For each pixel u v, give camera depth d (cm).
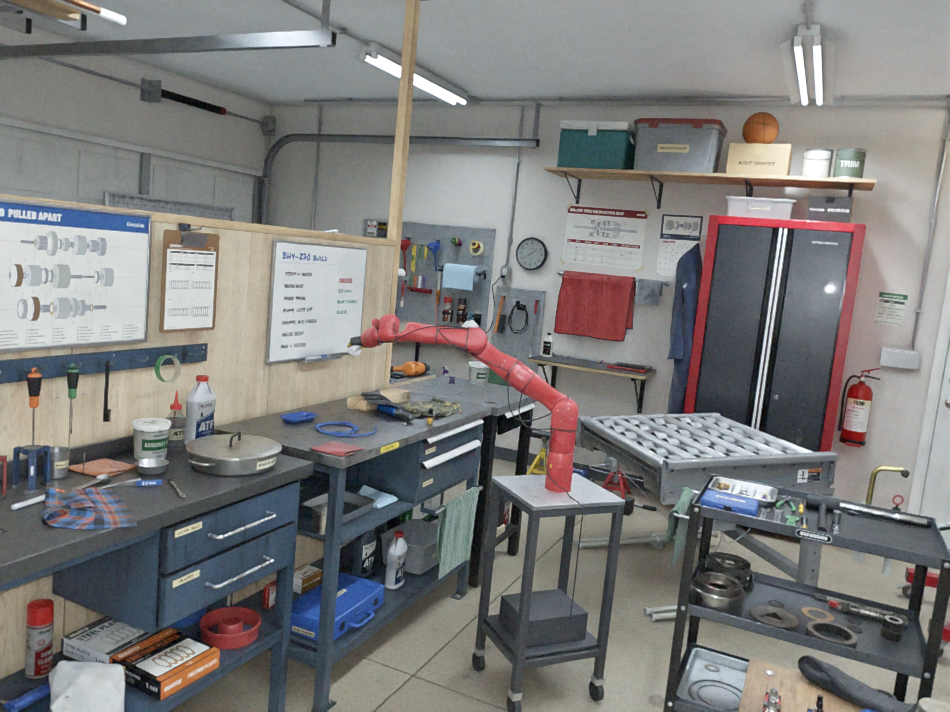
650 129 487.2
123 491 196.0
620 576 389.7
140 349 228.9
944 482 467.0
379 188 626.9
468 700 268.0
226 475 216.3
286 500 230.8
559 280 565.1
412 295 618.3
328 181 648.4
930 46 348.7
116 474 208.7
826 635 235.6
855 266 437.9
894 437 476.9
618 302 537.0
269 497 223.2
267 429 265.5
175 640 218.2
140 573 191.8
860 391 468.6
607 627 271.7
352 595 280.0
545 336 573.0
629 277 533.3
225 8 394.1
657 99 498.1
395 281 360.8
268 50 473.9
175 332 242.7
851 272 439.0
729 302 469.4
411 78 348.9
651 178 497.2
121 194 518.7
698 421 423.0
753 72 419.4
